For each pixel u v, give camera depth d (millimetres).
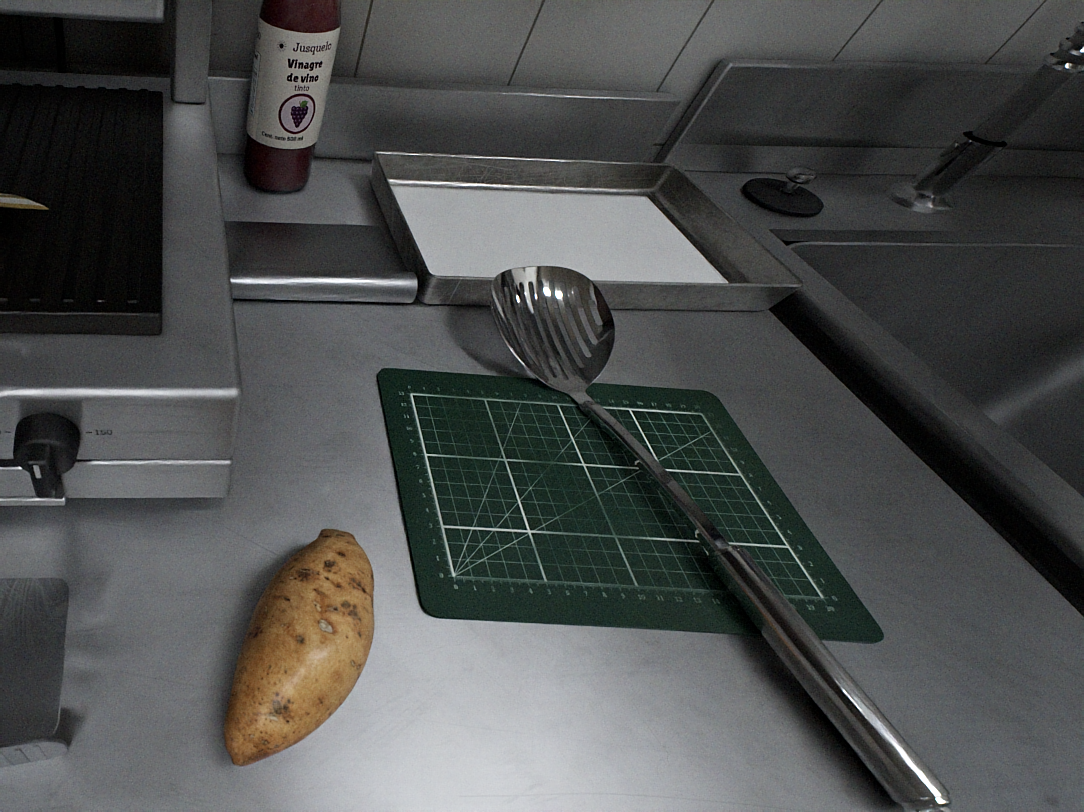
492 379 410
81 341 269
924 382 440
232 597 303
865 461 387
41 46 526
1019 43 569
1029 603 330
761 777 265
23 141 348
